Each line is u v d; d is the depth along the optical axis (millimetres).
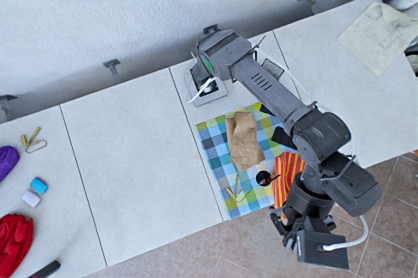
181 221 882
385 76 947
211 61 488
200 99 921
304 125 360
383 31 967
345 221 1891
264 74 430
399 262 1860
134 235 876
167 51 1081
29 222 855
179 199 890
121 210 886
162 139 916
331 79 945
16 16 658
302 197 422
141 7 770
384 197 1913
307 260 368
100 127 921
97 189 894
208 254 1860
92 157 907
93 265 864
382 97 937
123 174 900
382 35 965
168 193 893
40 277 775
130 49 967
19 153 909
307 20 973
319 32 967
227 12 962
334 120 346
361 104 934
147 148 912
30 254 868
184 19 906
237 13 993
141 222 881
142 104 931
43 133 917
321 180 401
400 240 1878
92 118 924
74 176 899
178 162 906
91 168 903
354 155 348
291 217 469
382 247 1871
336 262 369
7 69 838
